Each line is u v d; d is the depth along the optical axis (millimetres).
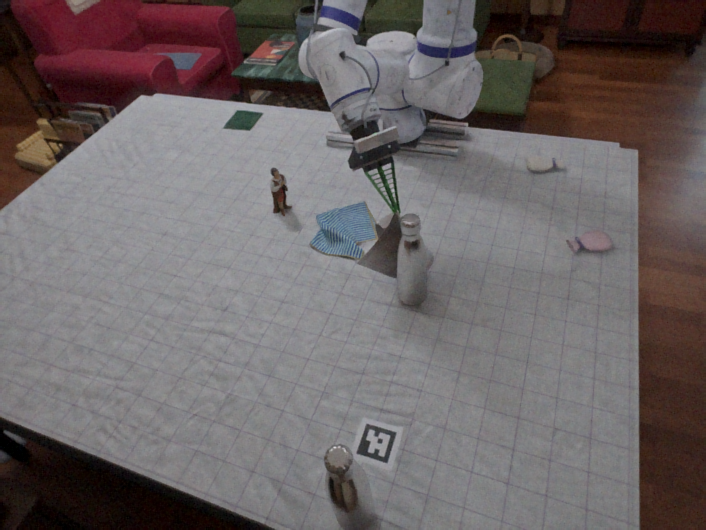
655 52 3403
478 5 3270
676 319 1959
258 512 902
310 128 1774
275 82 2828
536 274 1212
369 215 1419
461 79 1306
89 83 2882
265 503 911
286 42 3054
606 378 1009
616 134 2818
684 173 2535
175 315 1242
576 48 3560
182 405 1067
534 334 1097
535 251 1263
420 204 1432
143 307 1271
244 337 1173
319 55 1010
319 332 1160
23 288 1365
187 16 3171
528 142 1582
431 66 1314
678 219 2322
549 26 3847
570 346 1067
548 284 1187
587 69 3343
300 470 946
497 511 862
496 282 1207
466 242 1310
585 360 1041
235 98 3581
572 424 952
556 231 1303
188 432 1023
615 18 3284
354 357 1104
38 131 3265
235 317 1217
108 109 2904
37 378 1155
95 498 1715
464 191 1451
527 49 3451
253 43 3810
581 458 908
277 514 896
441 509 873
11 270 1420
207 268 1344
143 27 3320
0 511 1074
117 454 1006
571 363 1039
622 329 1082
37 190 1684
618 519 835
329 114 1832
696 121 2823
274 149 1706
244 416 1034
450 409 998
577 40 3459
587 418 957
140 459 994
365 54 1051
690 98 2985
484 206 1398
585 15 3333
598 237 1238
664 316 1973
